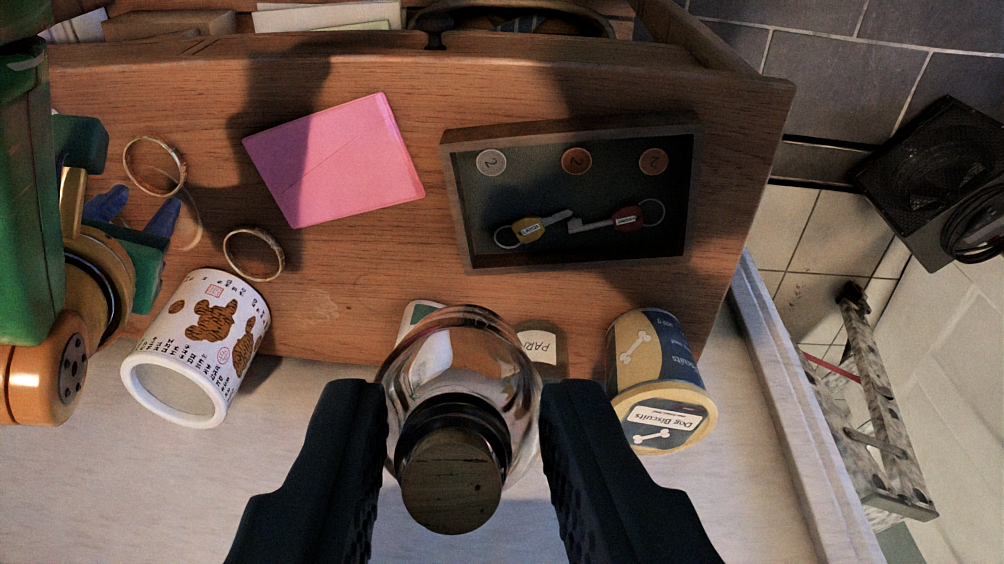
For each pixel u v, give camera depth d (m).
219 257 0.521
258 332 0.535
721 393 0.605
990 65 1.021
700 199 0.434
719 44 0.486
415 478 0.075
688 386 0.421
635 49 0.470
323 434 0.078
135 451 0.522
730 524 0.474
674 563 0.054
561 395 0.093
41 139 0.154
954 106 1.039
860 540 0.439
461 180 0.434
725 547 0.456
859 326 1.329
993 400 1.079
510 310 0.533
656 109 0.388
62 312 0.193
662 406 0.433
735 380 0.620
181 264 0.532
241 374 0.501
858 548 0.433
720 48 0.474
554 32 0.909
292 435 0.553
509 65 0.378
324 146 0.423
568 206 0.440
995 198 0.916
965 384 1.162
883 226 1.318
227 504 0.483
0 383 0.168
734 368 0.636
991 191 0.894
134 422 0.551
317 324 0.571
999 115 1.088
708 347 0.664
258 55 0.391
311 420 0.083
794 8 1.004
